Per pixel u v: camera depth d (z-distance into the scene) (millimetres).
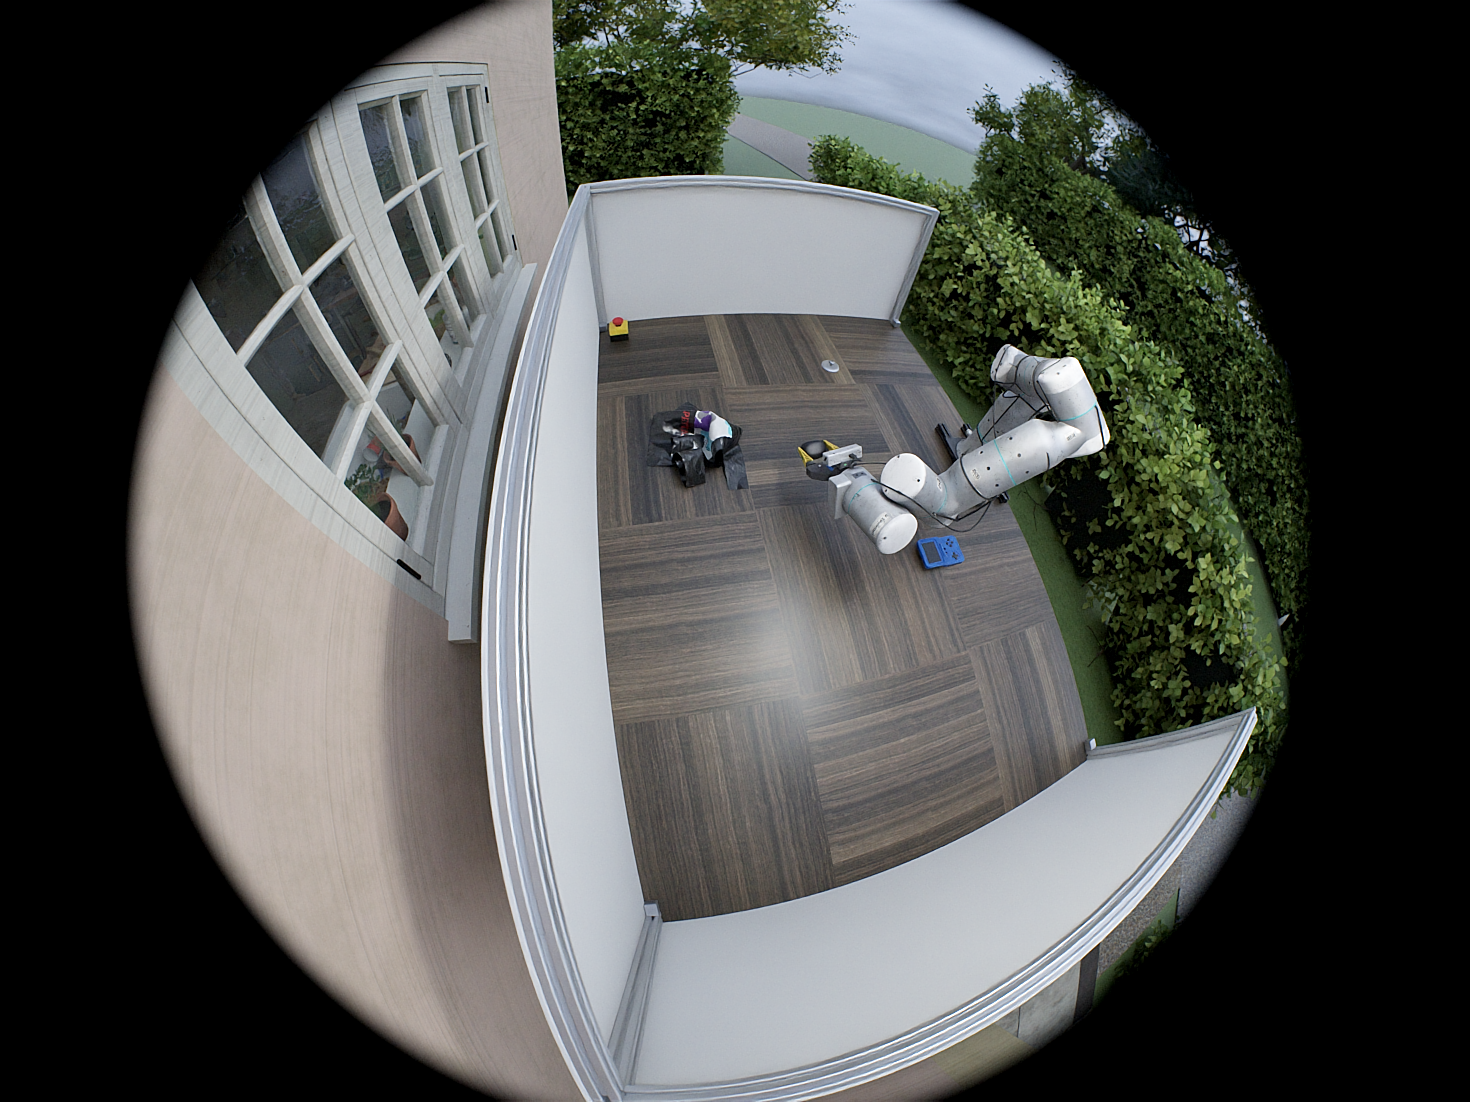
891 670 913
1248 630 793
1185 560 1217
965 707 873
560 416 707
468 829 548
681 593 972
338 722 333
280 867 145
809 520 1084
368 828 312
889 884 616
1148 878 195
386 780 389
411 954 248
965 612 990
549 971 193
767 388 1307
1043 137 3531
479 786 646
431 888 372
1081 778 693
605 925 387
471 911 434
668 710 848
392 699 465
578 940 292
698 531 1049
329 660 347
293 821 197
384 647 476
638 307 1409
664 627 932
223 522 195
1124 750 660
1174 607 1278
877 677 904
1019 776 785
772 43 2327
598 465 1124
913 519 749
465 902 432
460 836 514
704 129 3993
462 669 716
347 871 237
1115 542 1716
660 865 691
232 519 209
